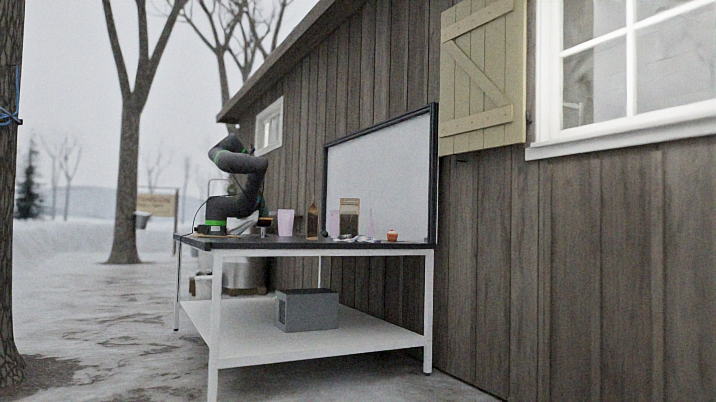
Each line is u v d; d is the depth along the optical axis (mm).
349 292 4041
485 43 2506
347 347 2554
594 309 1950
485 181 2585
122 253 9369
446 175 2889
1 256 2538
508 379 2357
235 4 13446
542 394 2166
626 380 1822
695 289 1619
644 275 1778
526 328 2278
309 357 2453
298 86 5514
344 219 3227
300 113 5393
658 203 1737
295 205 5412
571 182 2088
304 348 2470
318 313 2902
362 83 4005
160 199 12279
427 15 3157
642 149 1808
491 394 2509
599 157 1970
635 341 1797
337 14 4247
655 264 1737
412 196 3093
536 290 2234
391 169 3355
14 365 2524
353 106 4143
